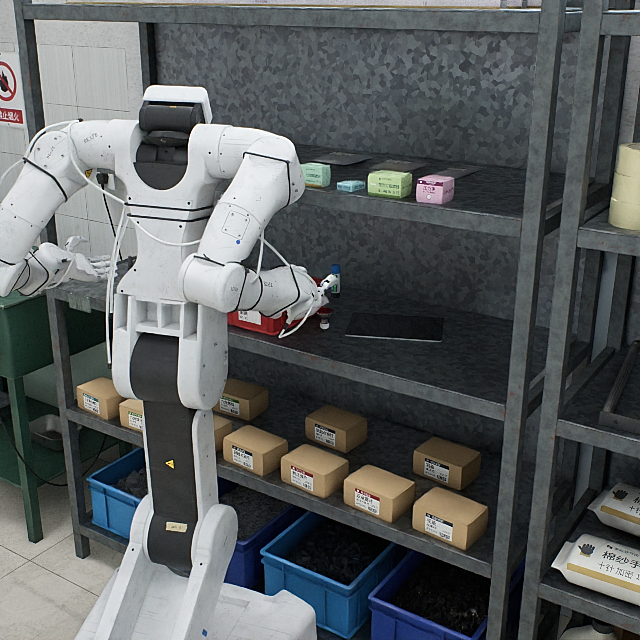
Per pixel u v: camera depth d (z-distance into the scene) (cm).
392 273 245.6
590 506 211.2
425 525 206.0
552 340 171.6
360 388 264.1
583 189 160.1
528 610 193.8
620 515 204.6
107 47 283.1
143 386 176.0
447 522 201.4
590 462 230.0
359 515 214.2
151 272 172.5
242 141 161.5
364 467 222.3
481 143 219.5
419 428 256.1
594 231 160.7
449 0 167.9
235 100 258.7
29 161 171.7
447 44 216.9
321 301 196.3
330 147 244.8
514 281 225.5
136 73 279.4
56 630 256.6
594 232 160.7
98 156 171.3
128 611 189.9
